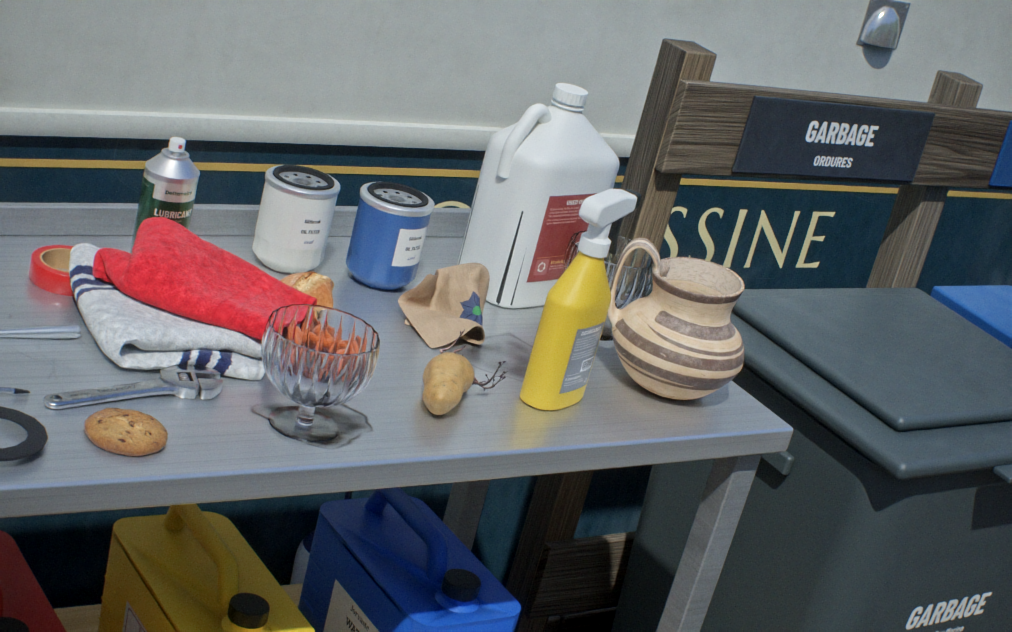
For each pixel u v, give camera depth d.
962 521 2.341
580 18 2.884
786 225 3.390
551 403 1.963
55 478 1.564
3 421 1.633
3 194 2.459
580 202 2.211
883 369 2.384
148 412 1.727
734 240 3.328
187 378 1.789
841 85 3.295
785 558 2.371
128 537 2.114
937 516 2.298
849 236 3.508
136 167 2.560
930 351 2.501
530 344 2.134
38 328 1.808
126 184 2.565
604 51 2.944
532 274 2.211
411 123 2.797
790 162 2.574
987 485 2.330
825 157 2.611
